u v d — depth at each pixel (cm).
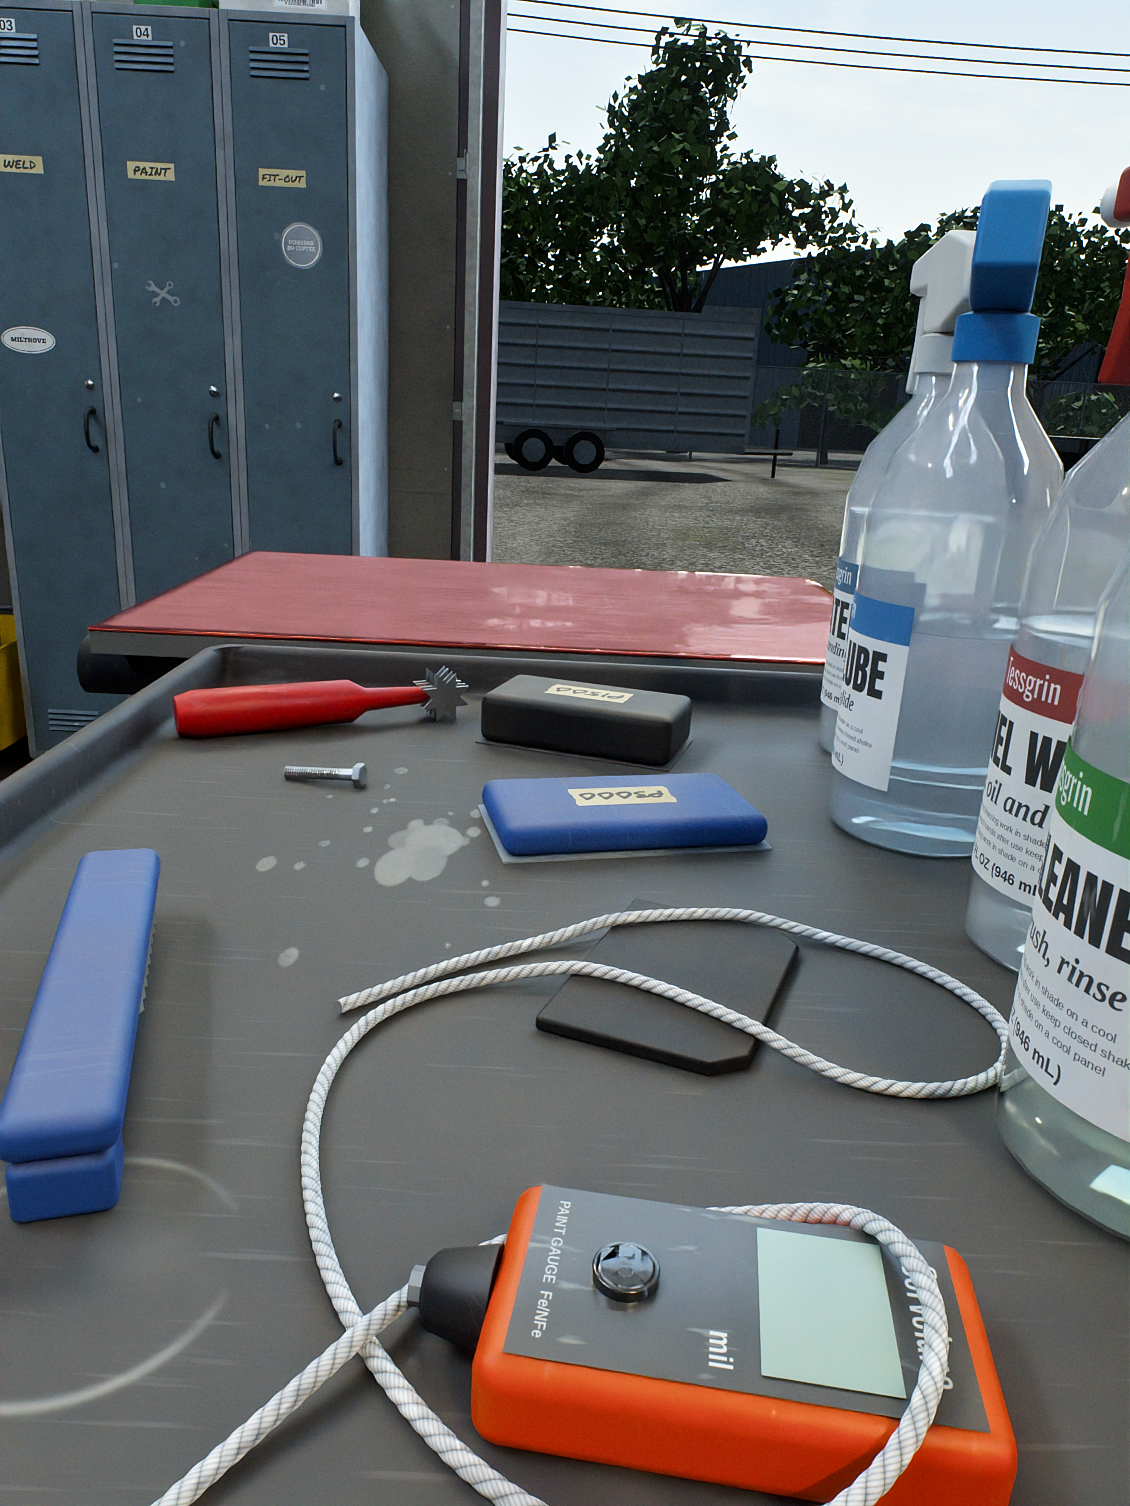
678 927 40.5
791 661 97.6
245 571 129.5
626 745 60.0
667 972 37.2
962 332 45.6
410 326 299.6
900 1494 19.0
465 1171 27.8
